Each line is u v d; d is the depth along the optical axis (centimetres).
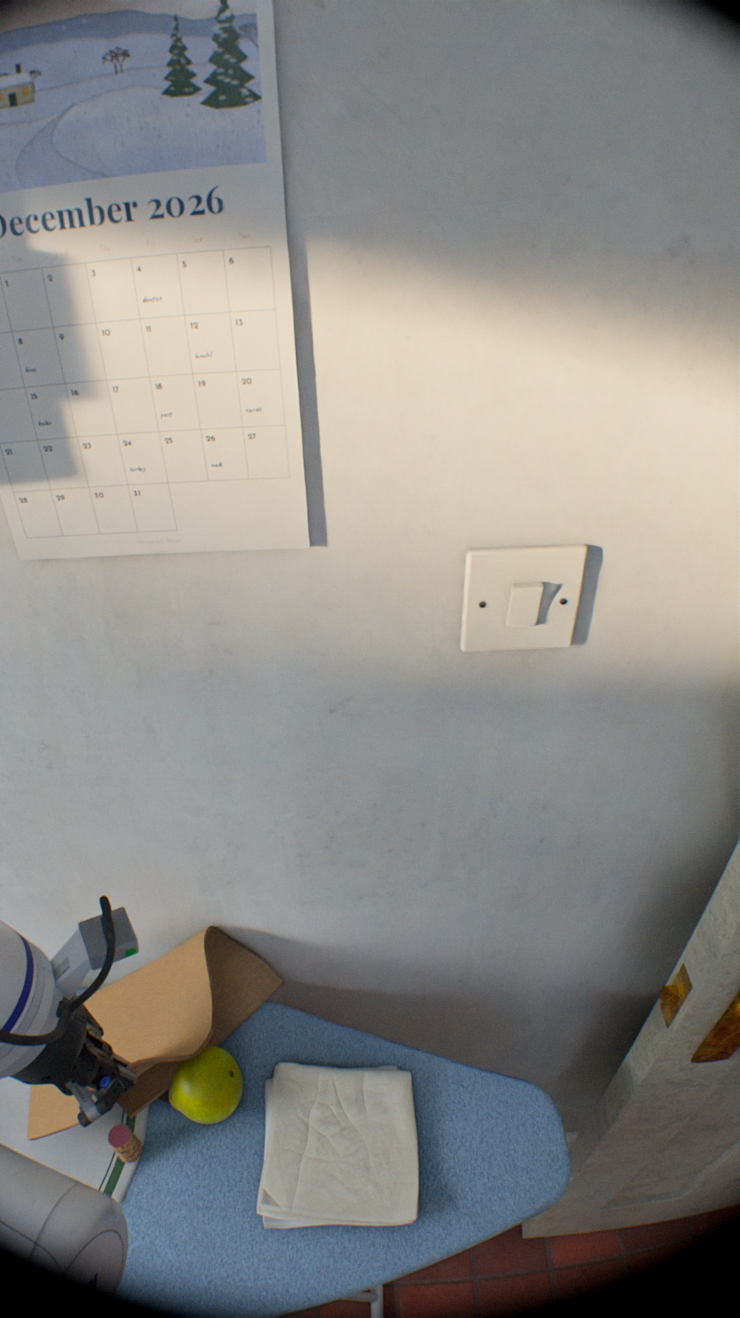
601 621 47.4
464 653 48.8
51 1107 53.6
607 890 65.1
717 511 42.8
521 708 51.8
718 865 63.6
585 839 60.6
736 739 54.1
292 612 46.7
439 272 35.0
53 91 29.2
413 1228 47.2
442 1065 59.8
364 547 44.0
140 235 33.3
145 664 49.1
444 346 37.2
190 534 42.7
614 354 37.4
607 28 28.1
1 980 36.5
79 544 43.0
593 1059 88.2
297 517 42.1
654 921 68.6
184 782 55.8
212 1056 55.7
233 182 32.0
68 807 57.5
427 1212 48.3
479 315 36.3
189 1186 50.5
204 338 36.3
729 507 42.6
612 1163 75.0
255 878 63.0
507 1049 84.9
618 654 49.0
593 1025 81.9
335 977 73.2
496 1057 86.3
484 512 42.8
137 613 46.7
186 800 57.0
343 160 32.0
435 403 39.0
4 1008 36.3
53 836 59.7
